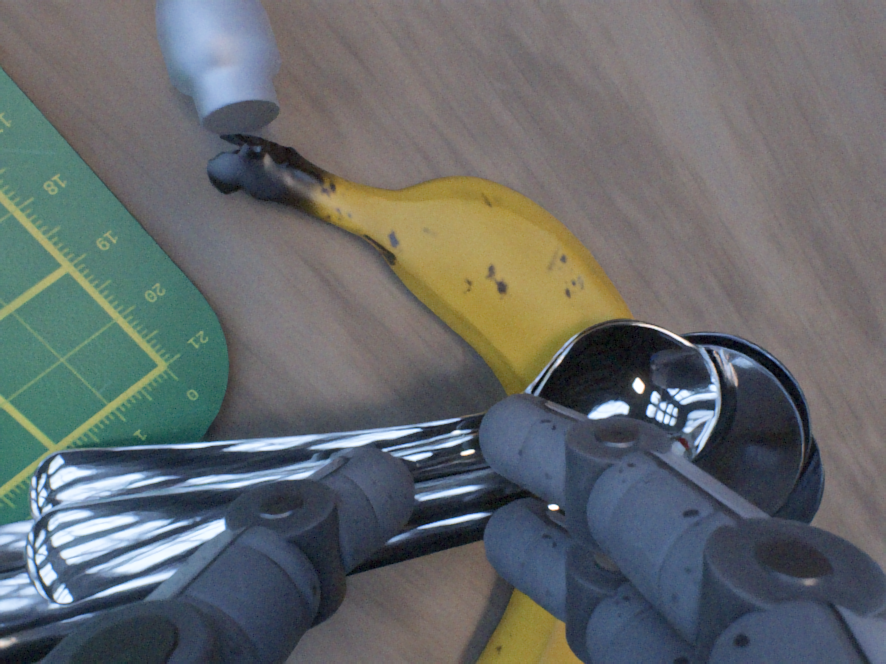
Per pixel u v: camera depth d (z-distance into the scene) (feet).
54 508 0.381
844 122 0.610
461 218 0.400
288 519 0.277
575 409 0.393
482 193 0.410
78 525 0.378
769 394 0.388
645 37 0.515
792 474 0.378
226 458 0.391
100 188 0.385
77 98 0.380
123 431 0.413
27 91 0.371
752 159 0.576
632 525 0.228
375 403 0.483
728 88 0.553
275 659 0.237
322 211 0.395
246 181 0.383
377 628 0.517
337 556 0.289
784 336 0.629
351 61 0.434
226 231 0.424
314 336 0.457
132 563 0.375
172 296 0.410
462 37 0.460
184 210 0.412
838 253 0.637
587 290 0.419
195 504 0.378
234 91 0.323
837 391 0.671
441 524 0.418
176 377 0.419
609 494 0.244
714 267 0.582
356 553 0.299
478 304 0.411
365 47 0.436
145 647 0.202
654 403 0.402
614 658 0.253
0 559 0.388
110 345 0.401
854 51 0.599
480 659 0.530
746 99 0.563
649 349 0.398
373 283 0.467
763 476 0.388
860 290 0.658
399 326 0.480
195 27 0.314
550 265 0.411
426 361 0.493
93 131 0.386
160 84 0.395
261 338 0.444
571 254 0.418
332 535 0.284
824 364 0.657
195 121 0.406
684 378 0.396
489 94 0.475
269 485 0.306
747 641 0.165
